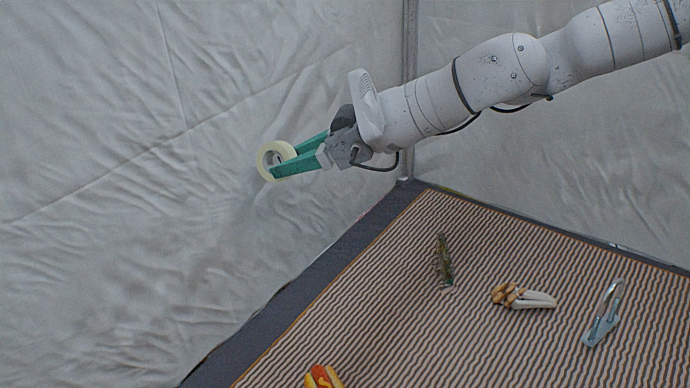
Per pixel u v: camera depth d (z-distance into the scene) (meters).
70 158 0.529
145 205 0.627
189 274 0.726
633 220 0.928
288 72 0.762
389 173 1.118
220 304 0.793
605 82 0.835
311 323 0.851
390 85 1.007
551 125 0.926
